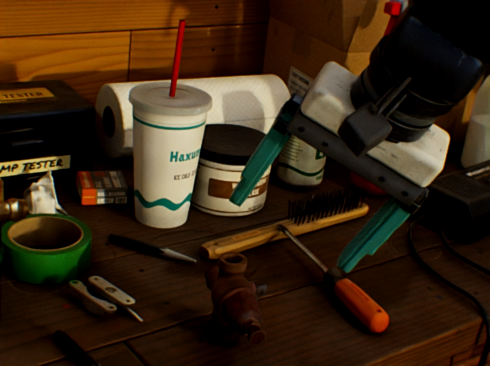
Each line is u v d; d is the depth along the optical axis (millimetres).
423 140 608
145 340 800
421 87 555
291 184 1157
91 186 1048
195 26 1411
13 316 811
